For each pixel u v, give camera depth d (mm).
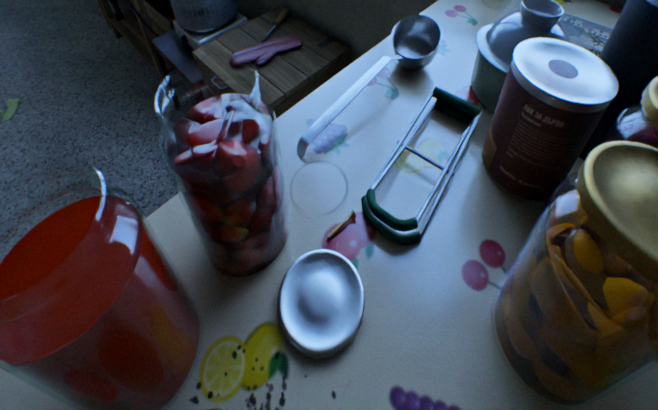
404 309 289
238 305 293
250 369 261
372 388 252
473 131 403
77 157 1695
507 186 360
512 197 363
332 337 269
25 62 2288
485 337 274
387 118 446
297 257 321
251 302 294
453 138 421
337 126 437
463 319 283
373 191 340
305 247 328
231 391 252
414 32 535
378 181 352
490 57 418
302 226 342
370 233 337
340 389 252
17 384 254
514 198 362
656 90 226
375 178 370
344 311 282
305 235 336
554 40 341
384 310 289
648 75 312
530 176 337
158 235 338
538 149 317
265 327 281
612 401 244
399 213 351
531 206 355
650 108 220
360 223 344
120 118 1885
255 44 1327
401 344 271
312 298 288
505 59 407
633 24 312
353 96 429
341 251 325
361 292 291
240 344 273
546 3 413
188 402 247
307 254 314
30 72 2205
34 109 1952
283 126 438
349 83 497
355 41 1306
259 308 291
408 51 536
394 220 316
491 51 424
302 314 281
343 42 1362
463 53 548
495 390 250
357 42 1300
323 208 356
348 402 247
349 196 366
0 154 1719
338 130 432
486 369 259
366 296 297
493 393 249
